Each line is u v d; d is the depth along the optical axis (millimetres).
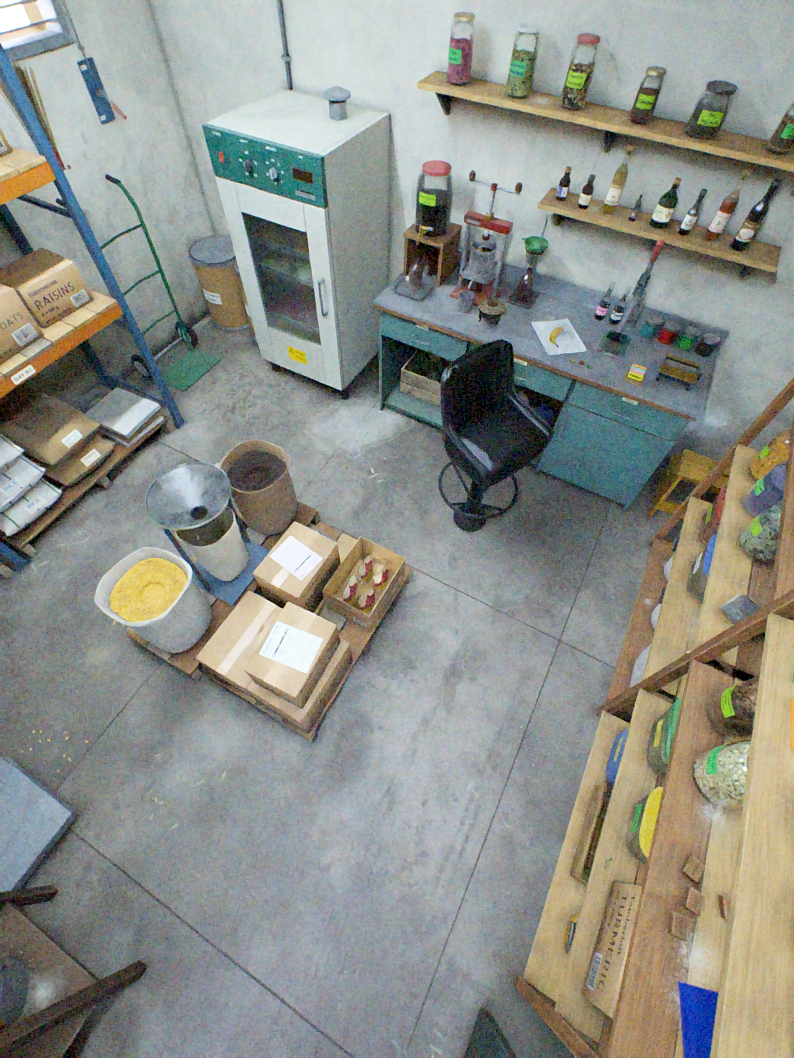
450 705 2352
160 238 3333
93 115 2674
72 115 2588
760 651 1623
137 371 3596
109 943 1846
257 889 1947
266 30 2503
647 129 1939
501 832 2073
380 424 3363
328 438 3280
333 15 2314
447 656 2484
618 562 2810
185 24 2678
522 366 2570
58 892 1926
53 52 2408
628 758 1793
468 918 1913
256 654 1899
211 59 2750
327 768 2190
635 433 2533
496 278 2623
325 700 2181
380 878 1976
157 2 2665
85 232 2250
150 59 2810
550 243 2592
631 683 2304
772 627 1253
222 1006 1760
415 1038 1727
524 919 1916
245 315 3831
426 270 2833
